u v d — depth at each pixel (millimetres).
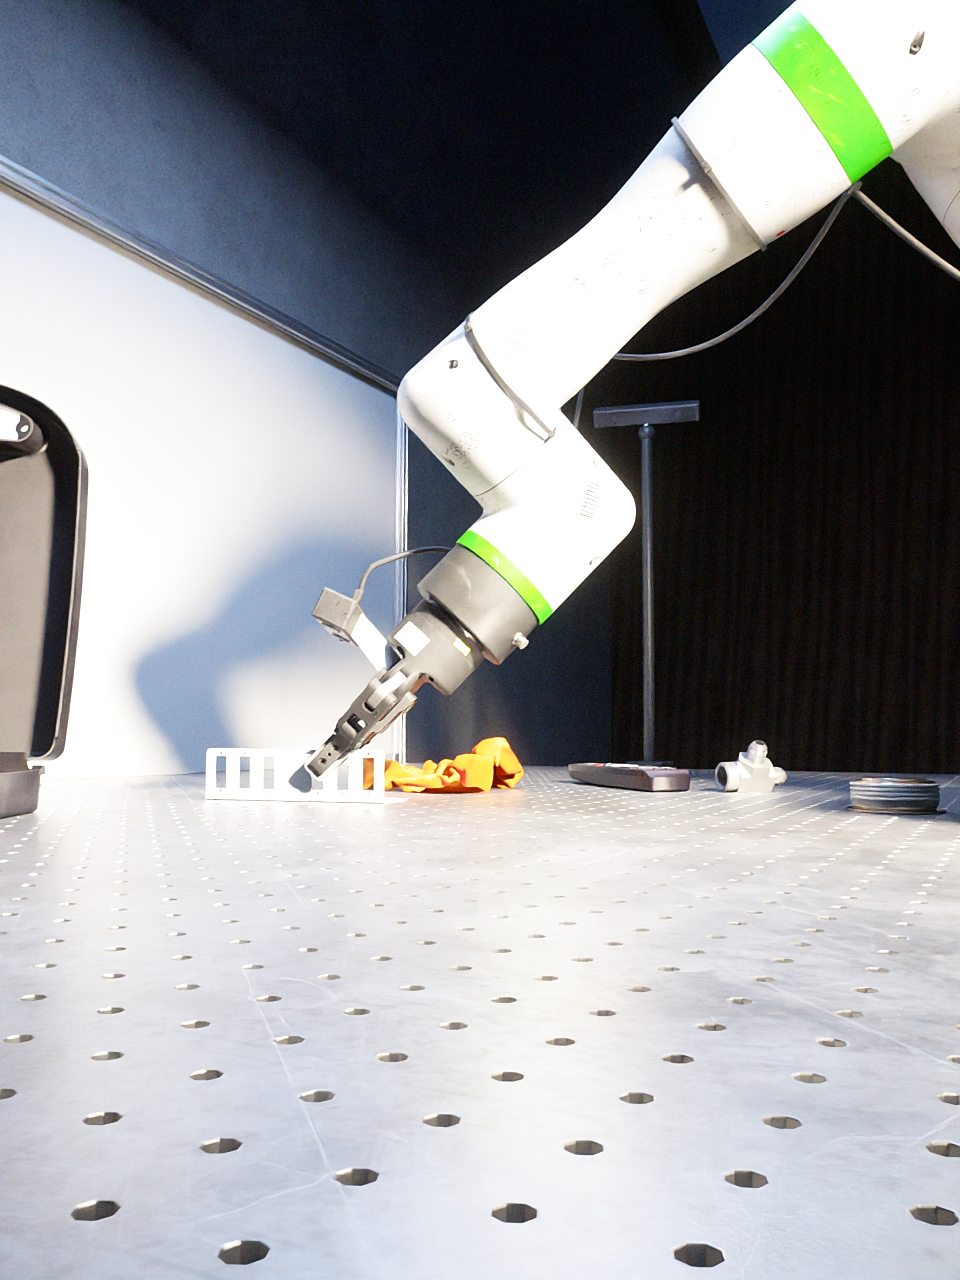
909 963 296
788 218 774
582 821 740
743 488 3434
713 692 3427
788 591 3350
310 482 1736
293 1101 185
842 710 3256
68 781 1249
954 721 3121
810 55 712
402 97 2385
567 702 3202
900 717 3184
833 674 3275
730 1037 224
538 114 3135
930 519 3190
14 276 1234
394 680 884
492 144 2826
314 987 266
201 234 1750
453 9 2637
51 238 1284
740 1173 157
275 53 1953
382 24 2314
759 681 3368
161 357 1442
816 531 3328
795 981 274
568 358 834
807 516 3343
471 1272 127
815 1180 153
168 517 1444
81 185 1518
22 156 1425
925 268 3248
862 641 3246
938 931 342
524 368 837
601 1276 126
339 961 295
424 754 2384
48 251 1279
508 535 894
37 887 429
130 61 1614
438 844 592
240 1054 211
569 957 302
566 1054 212
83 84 1527
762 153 737
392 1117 178
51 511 896
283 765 928
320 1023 234
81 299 1322
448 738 2492
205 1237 136
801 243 3414
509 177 2924
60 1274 126
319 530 1754
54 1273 127
